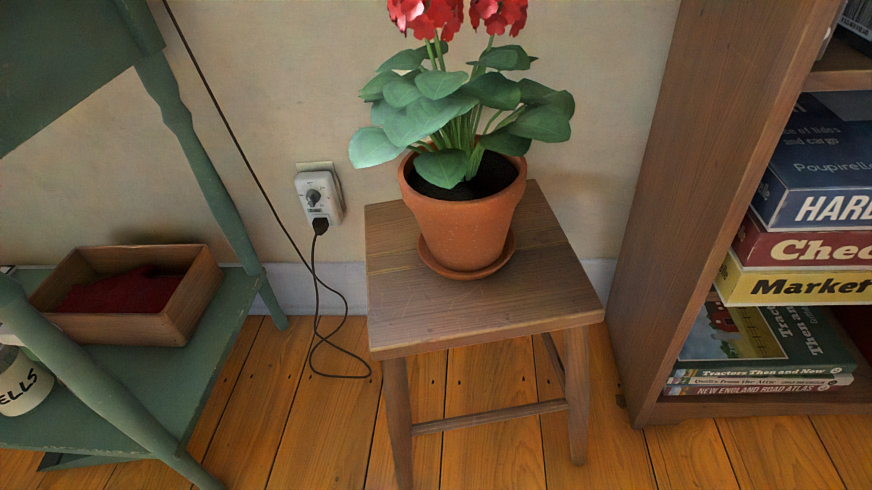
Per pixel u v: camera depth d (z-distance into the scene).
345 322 1.058
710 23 0.501
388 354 0.523
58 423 0.712
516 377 0.913
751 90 0.426
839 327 0.822
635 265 0.783
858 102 0.527
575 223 0.872
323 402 0.911
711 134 0.507
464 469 0.790
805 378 0.705
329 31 0.662
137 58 0.610
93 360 0.527
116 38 0.573
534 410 0.664
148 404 0.725
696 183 0.547
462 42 0.659
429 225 0.528
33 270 1.006
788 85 0.380
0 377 0.670
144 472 0.834
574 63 0.667
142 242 0.999
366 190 0.855
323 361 0.983
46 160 0.861
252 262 0.906
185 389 0.740
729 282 0.528
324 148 0.799
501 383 0.906
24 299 0.445
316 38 0.670
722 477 0.739
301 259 0.997
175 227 0.959
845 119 0.502
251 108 0.756
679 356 0.727
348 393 0.921
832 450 0.750
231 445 0.860
